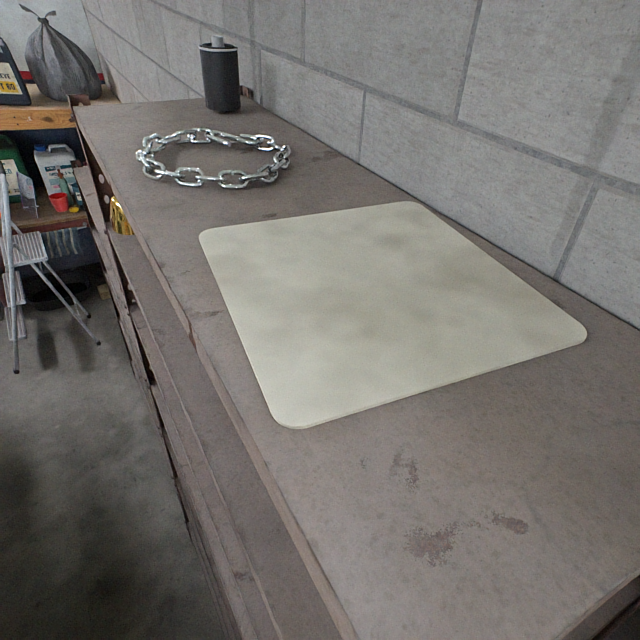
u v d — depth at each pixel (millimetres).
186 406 682
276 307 444
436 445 329
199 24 1308
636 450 334
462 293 478
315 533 274
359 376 375
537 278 516
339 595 248
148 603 1855
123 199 628
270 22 944
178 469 1483
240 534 535
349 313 442
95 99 2857
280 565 510
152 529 2086
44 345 3009
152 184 673
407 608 245
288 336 411
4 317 3214
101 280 3626
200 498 1149
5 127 2576
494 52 519
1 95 2558
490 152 560
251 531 539
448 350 406
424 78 620
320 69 838
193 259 514
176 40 1524
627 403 371
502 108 529
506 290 487
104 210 1117
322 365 383
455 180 622
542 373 393
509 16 494
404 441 330
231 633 1395
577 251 497
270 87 1026
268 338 407
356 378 373
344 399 354
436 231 589
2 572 1950
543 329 436
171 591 1890
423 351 403
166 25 1573
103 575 1931
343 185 706
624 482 313
